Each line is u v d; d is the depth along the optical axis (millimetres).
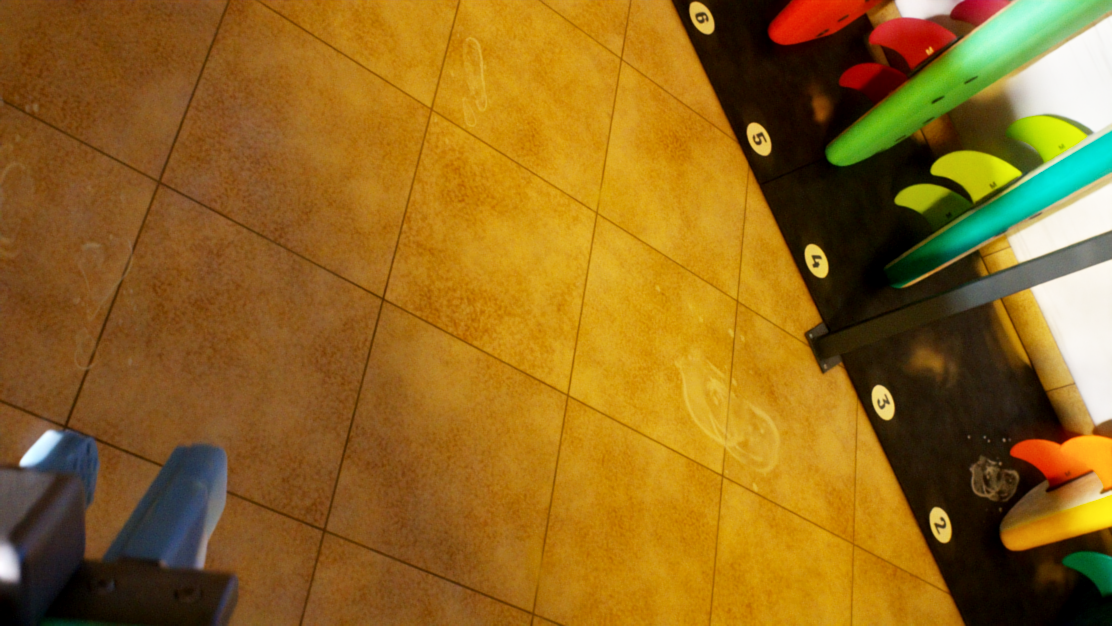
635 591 1822
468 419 1723
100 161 1486
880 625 2166
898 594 2227
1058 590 2567
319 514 1527
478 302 1803
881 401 2367
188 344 1485
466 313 1781
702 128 2288
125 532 246
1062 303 2729
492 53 1988
